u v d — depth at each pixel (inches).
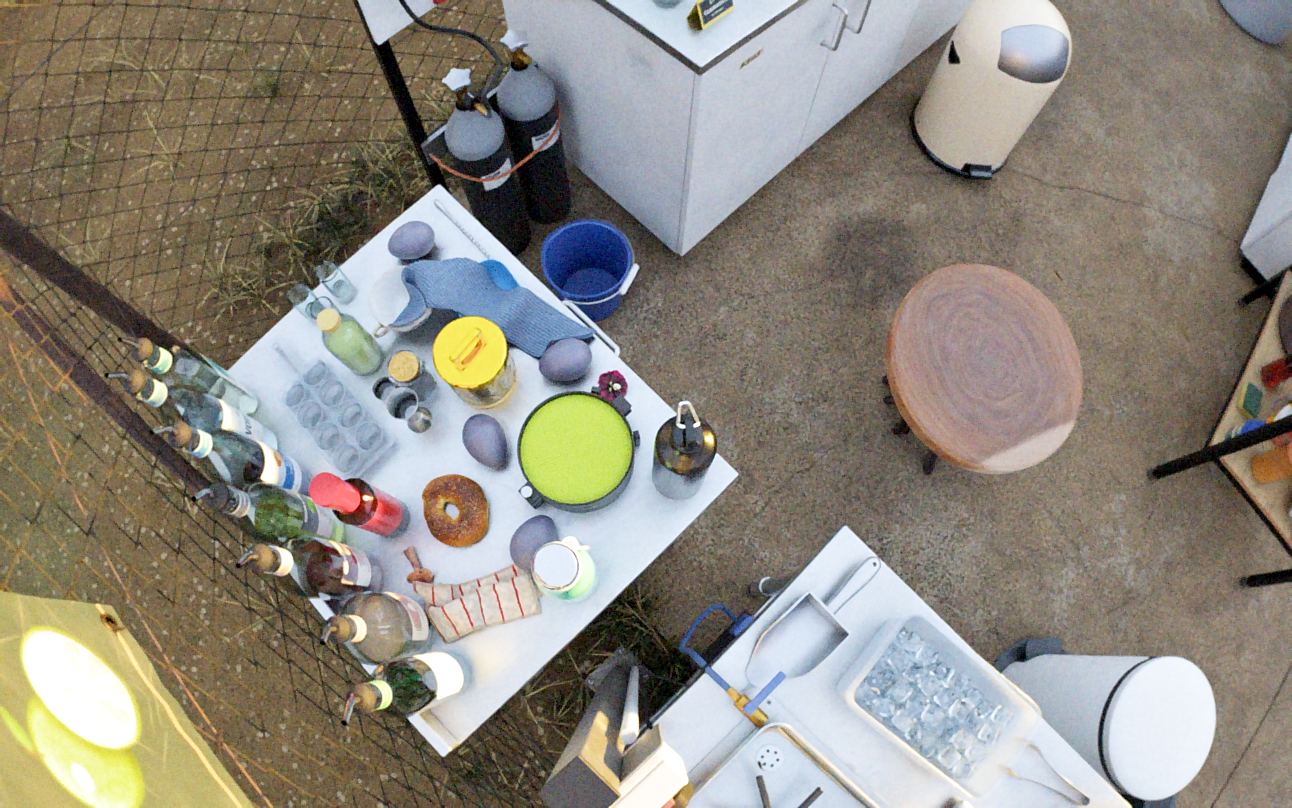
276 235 80.77
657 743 26.08
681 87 52.72
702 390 78.21
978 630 70.96
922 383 60.19
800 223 84.59
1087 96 93.35
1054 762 36.26
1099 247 85.31
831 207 85.39
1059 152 89.70
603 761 25.71
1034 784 35.89
